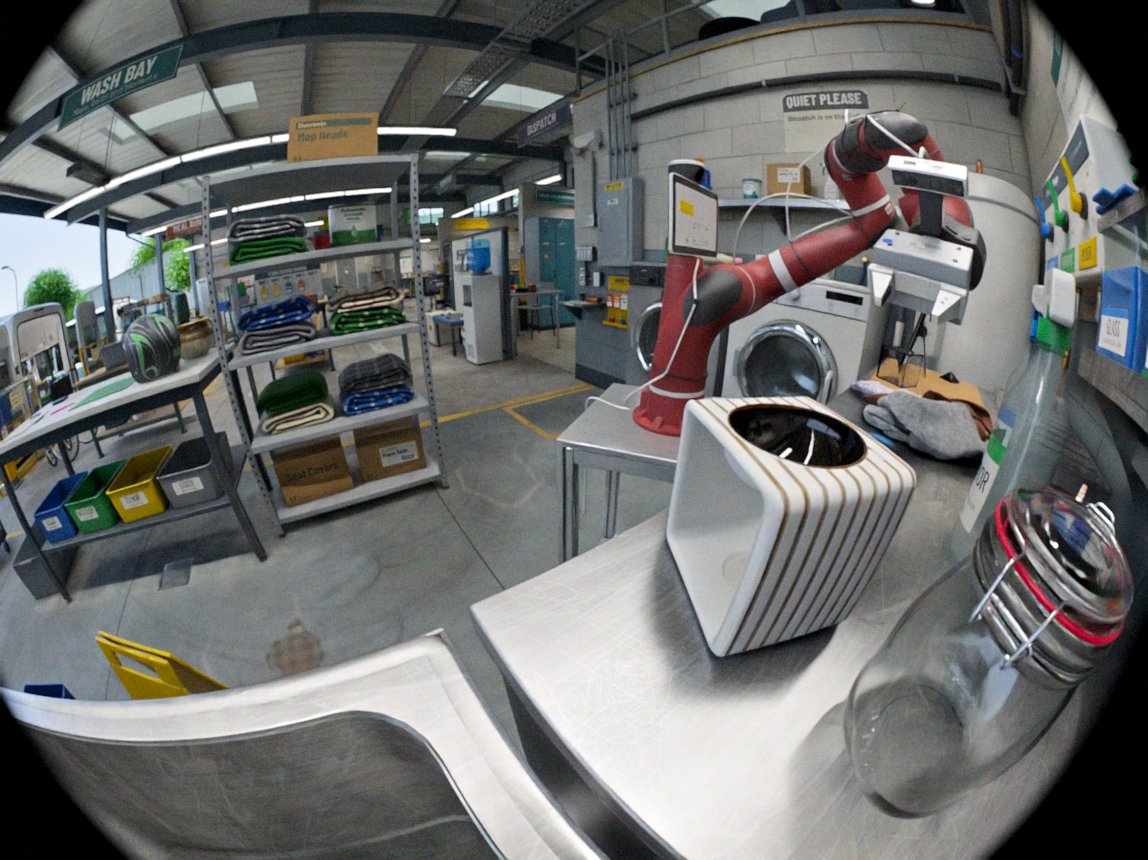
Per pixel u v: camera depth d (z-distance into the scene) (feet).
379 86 13.206
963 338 2.474
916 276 0.799
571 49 11.072
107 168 7.360
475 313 12.866
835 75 3.441
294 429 4.816
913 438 1.216
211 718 0.358
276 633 3.188
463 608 3.961
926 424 1.192
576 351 11.644
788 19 3.593
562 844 0.296
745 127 5.360
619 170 8.289
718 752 0.404
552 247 18.281
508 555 4.834
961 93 1.881
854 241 2.013
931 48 1.824
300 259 3.975
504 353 15.166
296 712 0.451
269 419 4.585
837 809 0.234
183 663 1.170
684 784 0.362
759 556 0.470
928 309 0.826
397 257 6.035
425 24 8.068
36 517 1.574
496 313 13.316
